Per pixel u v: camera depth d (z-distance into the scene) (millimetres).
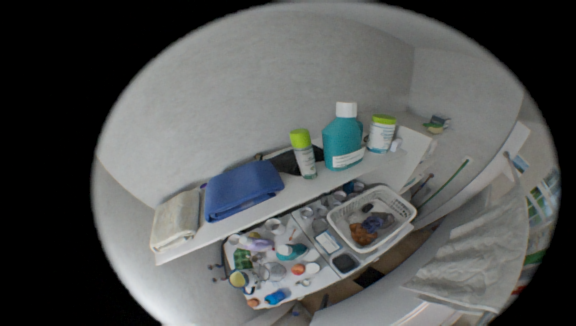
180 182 408
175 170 357
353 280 1237
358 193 1097
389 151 576
